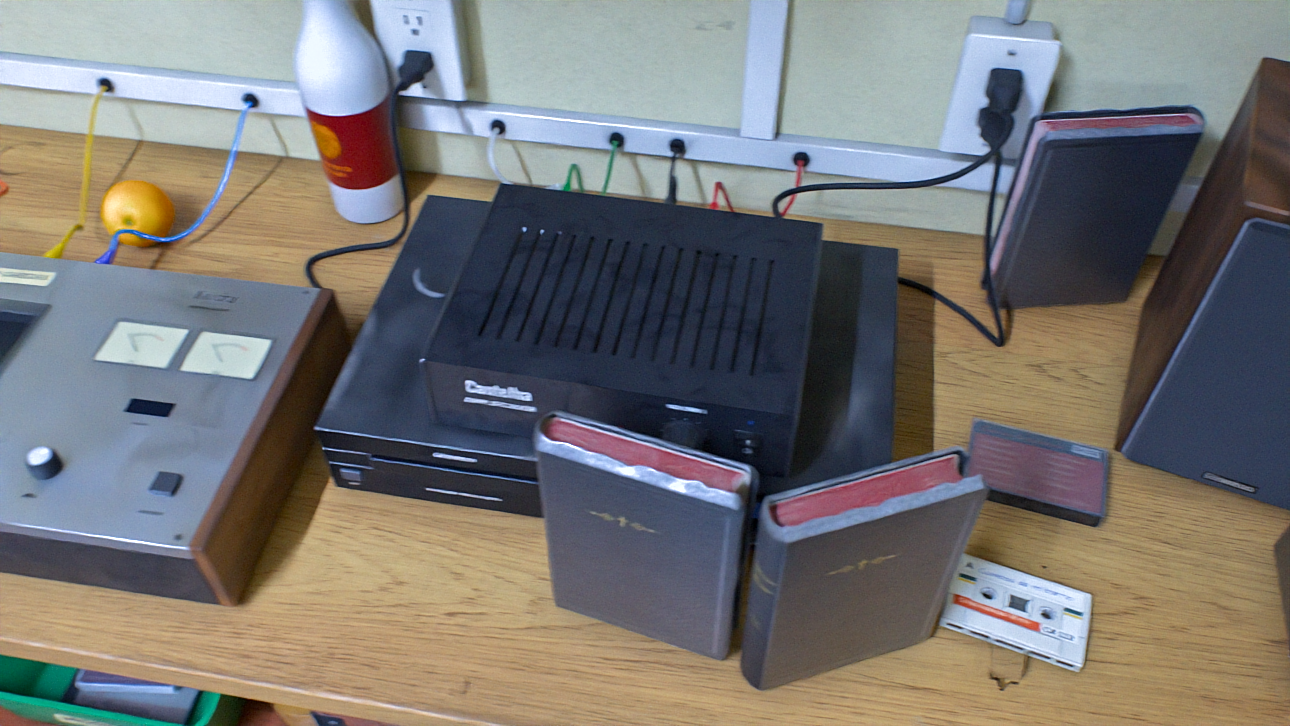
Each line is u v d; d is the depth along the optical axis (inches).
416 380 33.36
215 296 35.79
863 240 42.55
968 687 30.20
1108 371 37.96
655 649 31.00
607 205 34.29
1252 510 34.07
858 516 24.58
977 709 29.77
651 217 33.90
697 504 25.28
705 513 25.42
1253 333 29.60
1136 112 35.11
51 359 33.95
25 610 31.90
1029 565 32.78
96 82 44.40
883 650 30.43
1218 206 31.09
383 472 33.25
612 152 41.26
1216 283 29.16
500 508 33.58
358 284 41.01
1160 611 31.74
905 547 26.19
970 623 30.96
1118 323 39.50
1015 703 29.88
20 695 42.22
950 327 39.40
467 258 32.62
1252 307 29.06
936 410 36.81
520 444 31.70
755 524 31.80
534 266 32.44
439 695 30.10
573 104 41.77
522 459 31.41
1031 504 33.81
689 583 27.98
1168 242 41.57
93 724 43.64
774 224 33.66
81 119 46.97
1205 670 30.51
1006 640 30.68
